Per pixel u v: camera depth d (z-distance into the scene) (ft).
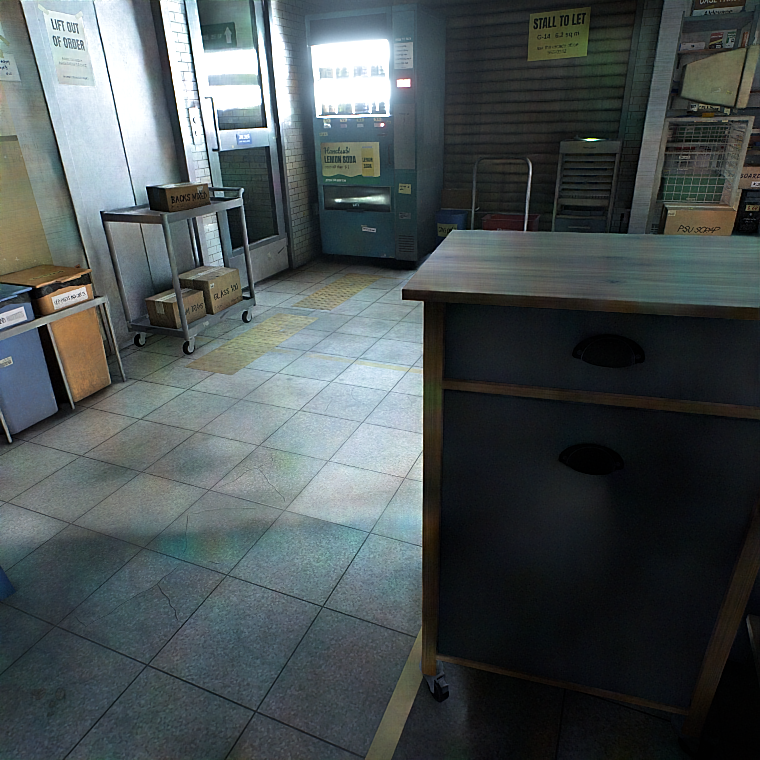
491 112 14.522
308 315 11.576
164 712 3.896
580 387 2.653
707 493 2.706
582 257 3.096
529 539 3.110
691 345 2.434
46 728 3.816
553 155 14.341
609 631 3.233
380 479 6.309
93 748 3.685
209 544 5.423
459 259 3.134
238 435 7.272
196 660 4.263
